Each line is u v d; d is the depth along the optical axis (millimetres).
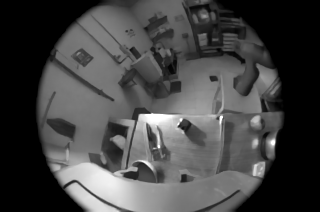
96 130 610
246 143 118
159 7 556
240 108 288
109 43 599
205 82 1210
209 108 990
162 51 1450
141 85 1369
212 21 466
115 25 520
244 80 226
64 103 274
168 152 271
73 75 320
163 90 1698
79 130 419
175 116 331
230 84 381
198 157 205
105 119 735
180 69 1760
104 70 667
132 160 333
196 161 201
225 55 1148
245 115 156
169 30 1166
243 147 121
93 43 390
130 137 416
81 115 457
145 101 1489
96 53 491
